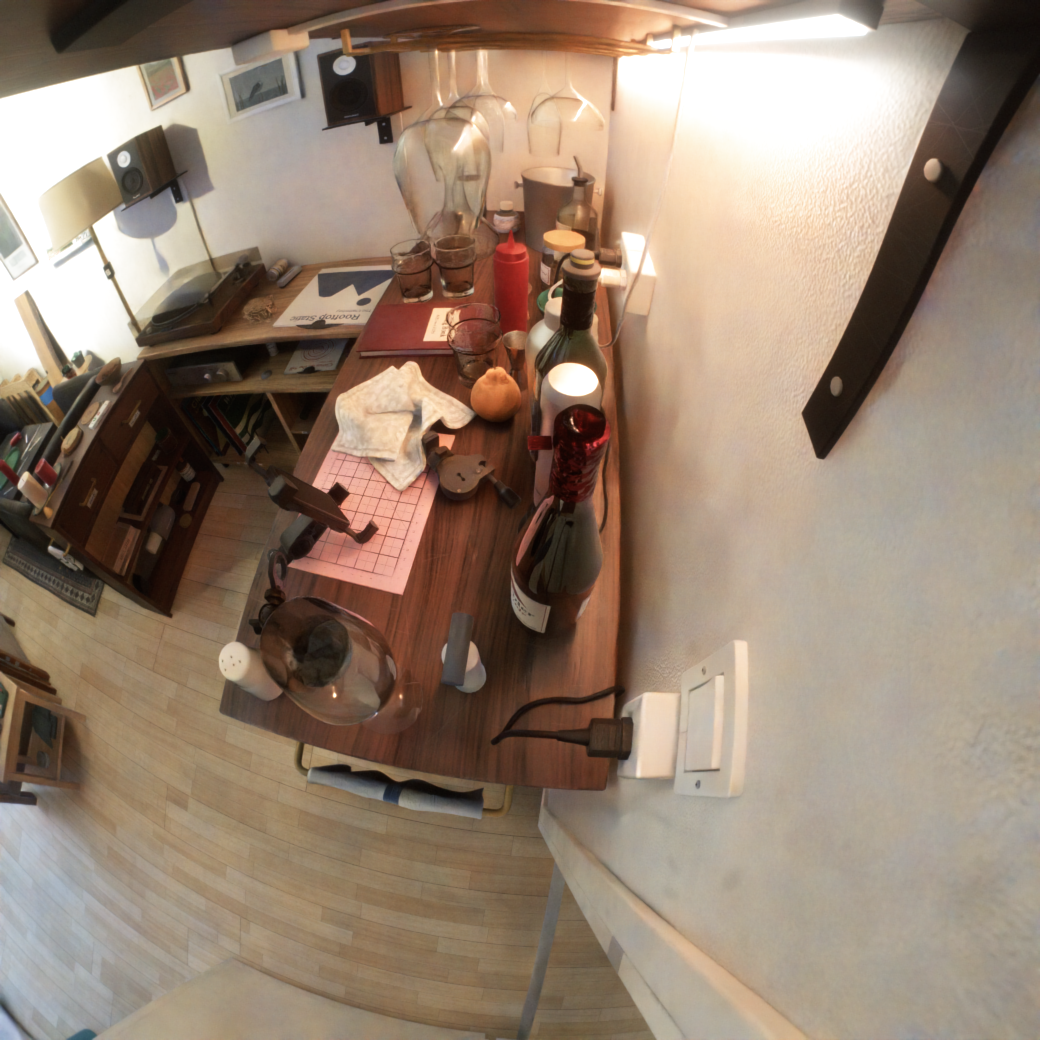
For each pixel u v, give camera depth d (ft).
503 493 1.880
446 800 1.701
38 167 2.006
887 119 0.192
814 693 0.459
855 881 0.221
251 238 3.913
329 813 3.579
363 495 1.958
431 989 2.458
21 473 4.215
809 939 0.229
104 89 1.583
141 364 3.629
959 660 0.208
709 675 0.792
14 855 2.194
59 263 3.478
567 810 2.366
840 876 0.249
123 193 2.427
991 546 0.189
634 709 1.030
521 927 2.932
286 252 4.134
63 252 3.117
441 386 2.299
